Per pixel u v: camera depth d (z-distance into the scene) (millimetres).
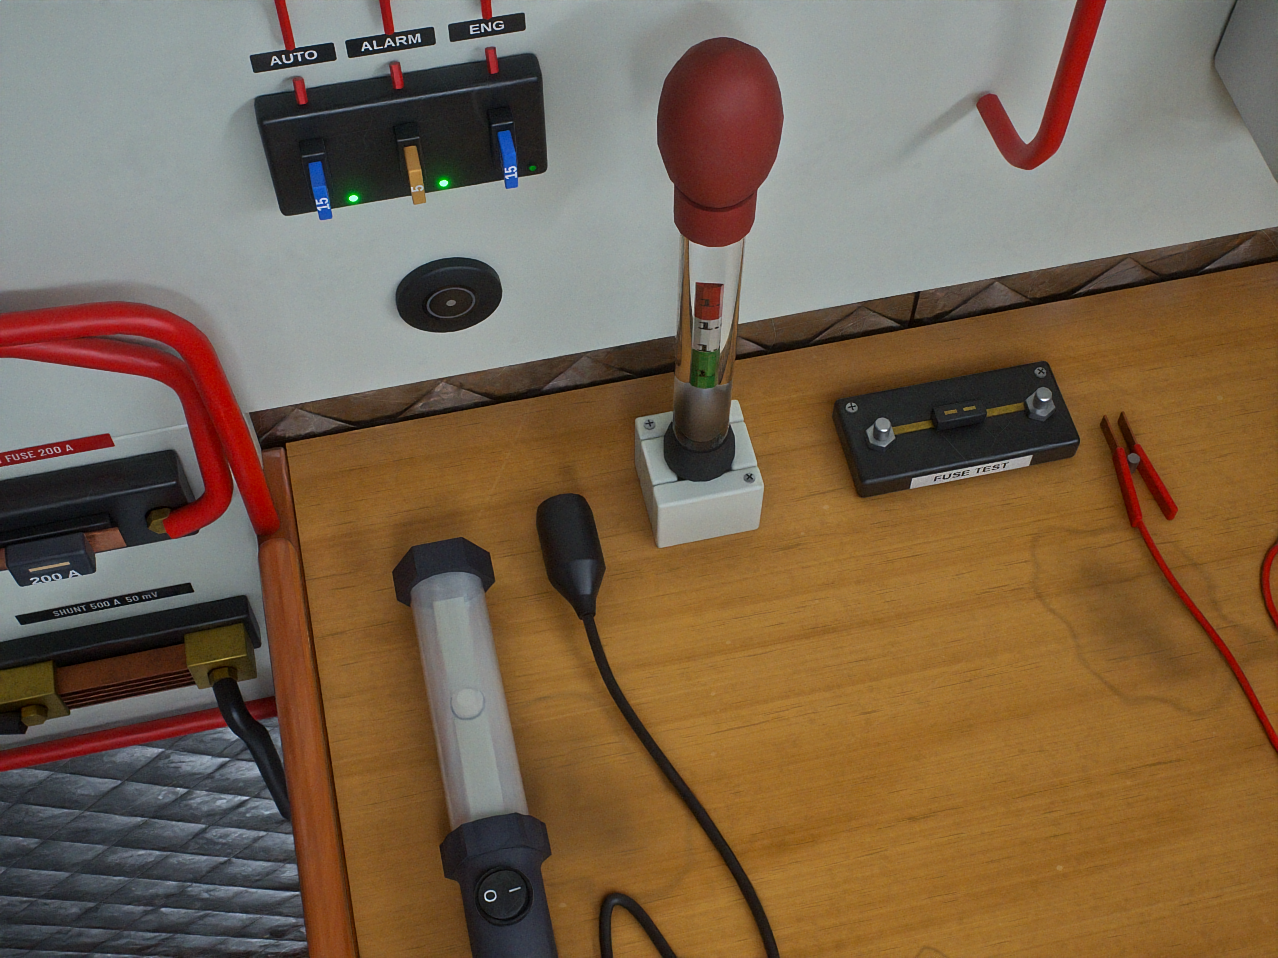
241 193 682
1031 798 767
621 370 873
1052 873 749
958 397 854
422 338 787
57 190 658
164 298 724
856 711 787
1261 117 708
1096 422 867
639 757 775
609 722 783
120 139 644
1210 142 794
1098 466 854
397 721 783
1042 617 812
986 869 750
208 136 652
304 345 772
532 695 790
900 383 878
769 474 850
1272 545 832
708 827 754
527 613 811
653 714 786
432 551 783
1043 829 759
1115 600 816
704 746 778
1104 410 870
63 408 772
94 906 1324
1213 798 767
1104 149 781
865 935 735
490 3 621
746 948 732
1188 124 779
